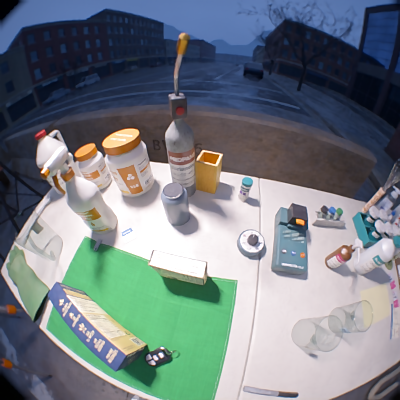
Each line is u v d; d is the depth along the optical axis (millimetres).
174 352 200
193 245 384
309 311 263
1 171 1243
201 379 173
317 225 428
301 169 942
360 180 848
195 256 365
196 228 418
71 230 378
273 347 218
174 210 366
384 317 185
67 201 272
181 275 264
